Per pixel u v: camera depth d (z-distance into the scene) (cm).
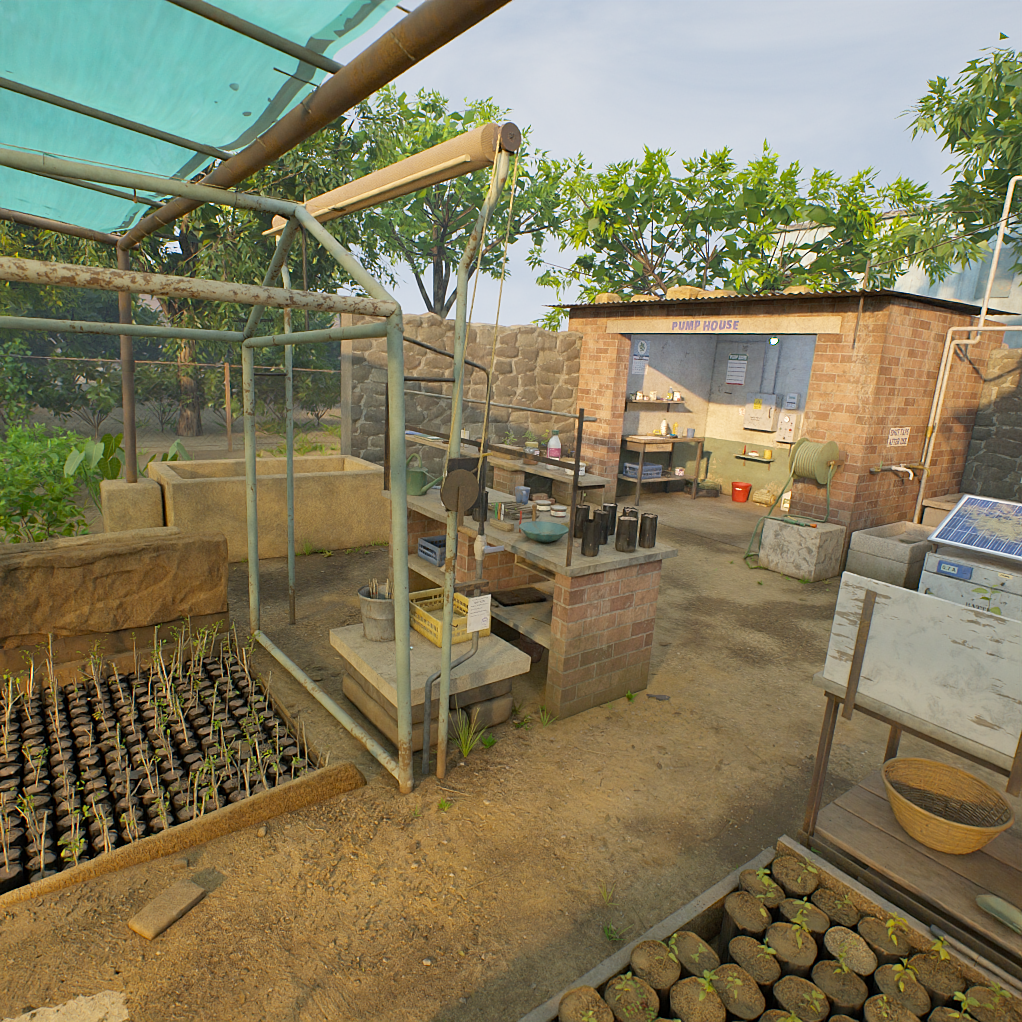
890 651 194.1
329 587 481.4
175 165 255.8
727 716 334.0
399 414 220.1
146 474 845.2
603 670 332.1
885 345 544.6
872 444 569.9
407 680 246.5
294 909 201.8
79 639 348.7
